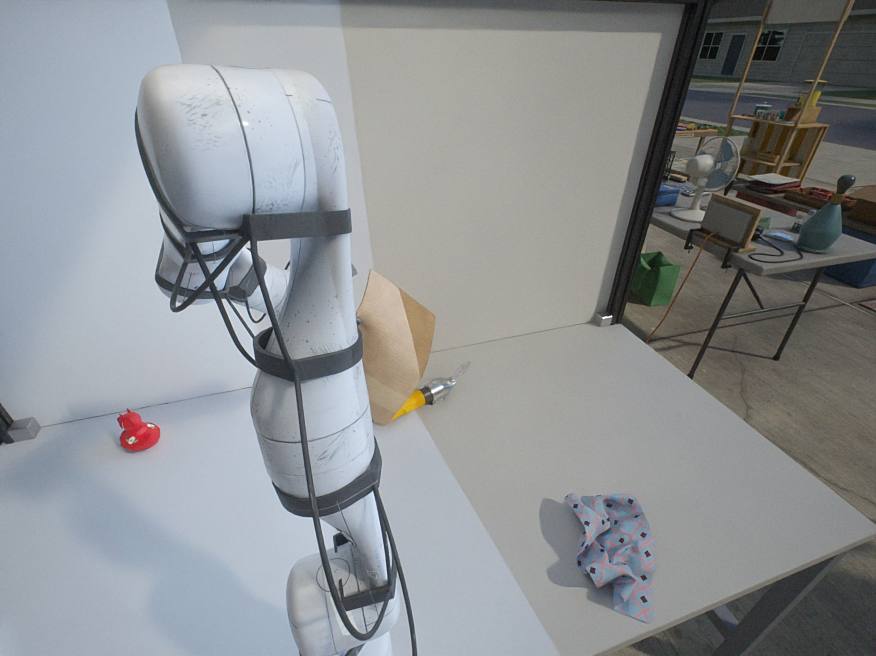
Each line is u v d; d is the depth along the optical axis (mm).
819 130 4960
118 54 714
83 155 770
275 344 314
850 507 847
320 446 315
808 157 5111
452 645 648
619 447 971
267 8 742
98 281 886
